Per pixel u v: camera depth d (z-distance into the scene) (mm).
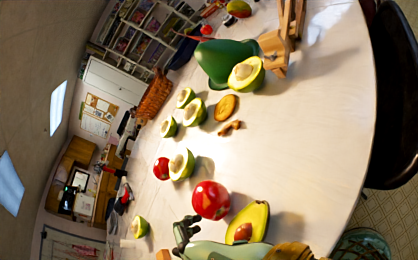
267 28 421
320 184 182
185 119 484
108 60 2312
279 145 265
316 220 164
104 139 3791
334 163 175
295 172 222
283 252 74
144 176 792
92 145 3667
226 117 408
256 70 313
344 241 367
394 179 91
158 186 597
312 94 239
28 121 1109
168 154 634
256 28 475
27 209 1229
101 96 2935
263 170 273
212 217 250
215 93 519
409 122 88
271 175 256
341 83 194
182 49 1186
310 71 254
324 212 160
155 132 913
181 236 140
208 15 1245
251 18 538
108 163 3461
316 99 230
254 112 346
